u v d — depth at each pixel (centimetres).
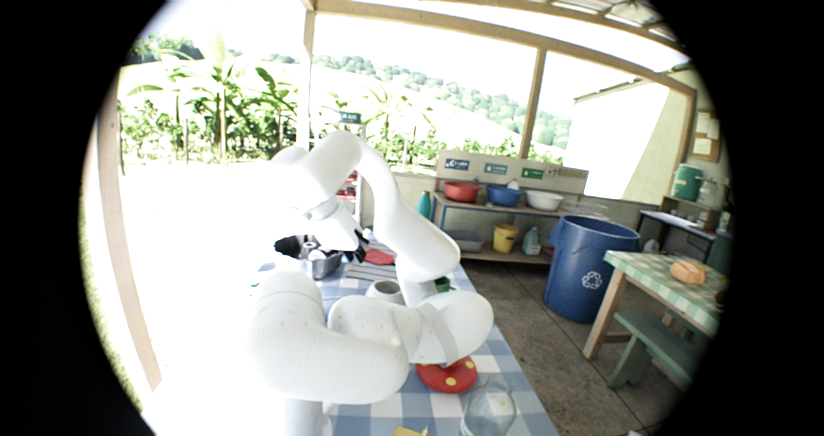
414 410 53.8
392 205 48.7
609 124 466.7
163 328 161.6
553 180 313.4
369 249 129.2
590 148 514.6
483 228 327.0
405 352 34.4
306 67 262.1
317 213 54.9
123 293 74.9
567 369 169.3
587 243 207.1
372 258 120.3
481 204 268.4
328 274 101.9
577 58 281.6
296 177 44.6
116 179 69.8
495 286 270.4
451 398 57.5
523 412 55.1
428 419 52.1
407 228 48.5
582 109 540.7
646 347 144.3
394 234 48.4
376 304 40.5
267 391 27.9
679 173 304.4
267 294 33.0
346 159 47.2
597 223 249.7
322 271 95.9
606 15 264.5
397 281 87.4
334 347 29.1
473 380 60.0
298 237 112.2
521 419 53.4
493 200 272.5
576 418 133.5
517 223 328.6
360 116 277.7
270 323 27.9
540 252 313.0
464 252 286.4
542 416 54.2
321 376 28.7
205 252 269.8
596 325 175.7
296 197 52.0
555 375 163.8
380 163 51.0
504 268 314.2
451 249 51.5
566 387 154.6
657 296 136.3
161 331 158.7
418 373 61.4
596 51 276.8
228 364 57.7
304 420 39.3
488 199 279.4
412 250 49.7
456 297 49.2
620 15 179.3
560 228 228.2
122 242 74.3
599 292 212.2
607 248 200.1
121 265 74.1
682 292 118.8
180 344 149.0
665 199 329.1
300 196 51.7
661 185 360.4
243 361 26.3
